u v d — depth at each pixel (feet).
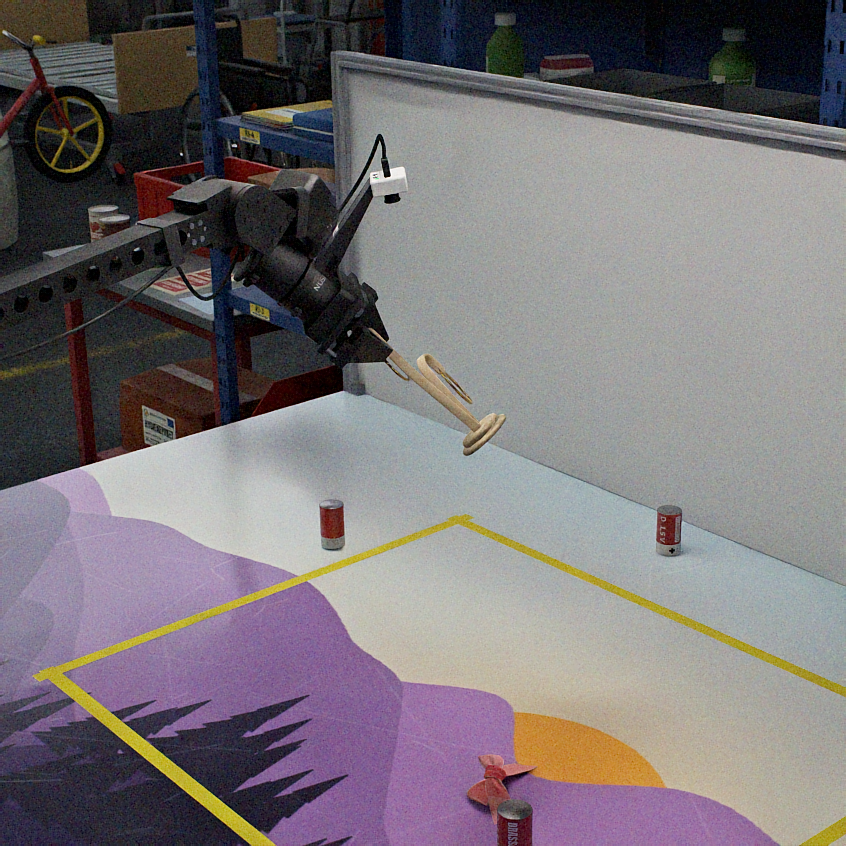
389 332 8.711
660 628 6.386
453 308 8.240
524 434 8.052
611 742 5.613
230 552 7.110
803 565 6.852
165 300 11.998
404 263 8.461
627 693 5.922
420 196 8.223
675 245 6.966
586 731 5.683
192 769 5.498
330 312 5.303
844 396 6.467
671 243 6.981
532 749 5.580
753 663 6.114
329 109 10.106
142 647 6.311
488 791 5.265
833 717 5.743
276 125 10.237
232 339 11.205
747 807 5.235
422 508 7.525
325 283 5.342
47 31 32.122
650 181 6.987
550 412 7.861
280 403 11.452
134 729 5.745
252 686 6.014
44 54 30.908
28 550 7.165
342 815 5.231
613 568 6.897
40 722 5.800
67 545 7.207
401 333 8.631
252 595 6.713
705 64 9.316
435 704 5.871
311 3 43.629
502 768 5.352
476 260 8.008
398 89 8.149
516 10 10.421
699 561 6.947
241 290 11.034
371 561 7.001
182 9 41.602
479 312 8.089
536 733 5.676
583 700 5.881
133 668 6.156
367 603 6.630
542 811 5.233
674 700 5.870
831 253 6.345
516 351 7.944
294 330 10.456
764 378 6.765
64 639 6.383
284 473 7.952
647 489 7.470
